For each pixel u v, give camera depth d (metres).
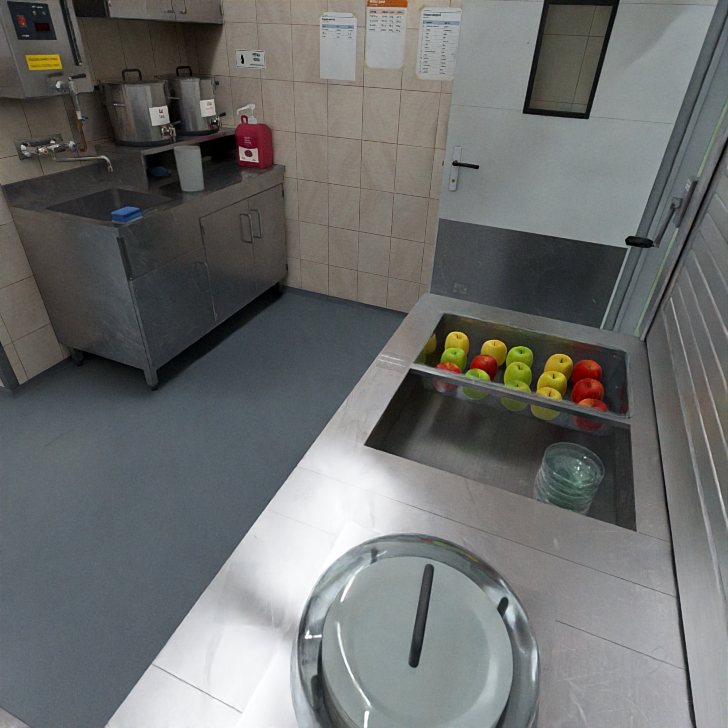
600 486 1.141
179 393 2.505
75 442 2.186
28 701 1.347
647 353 1.327
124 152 2.419
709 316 0.936
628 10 1.898
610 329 2.605
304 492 0.885
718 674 0.576
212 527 1.841
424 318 1.446
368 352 2.890
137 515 1.874
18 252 2.281
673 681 0.643
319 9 2.512
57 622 1.529
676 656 0.669
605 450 1.242
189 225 2.370
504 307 2.719
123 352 2.399
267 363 2.758
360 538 0.804
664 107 2.007
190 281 2.475
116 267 2.107
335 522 0.834
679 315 1.134
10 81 1.915
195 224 2.407
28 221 2.177
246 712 0.593
